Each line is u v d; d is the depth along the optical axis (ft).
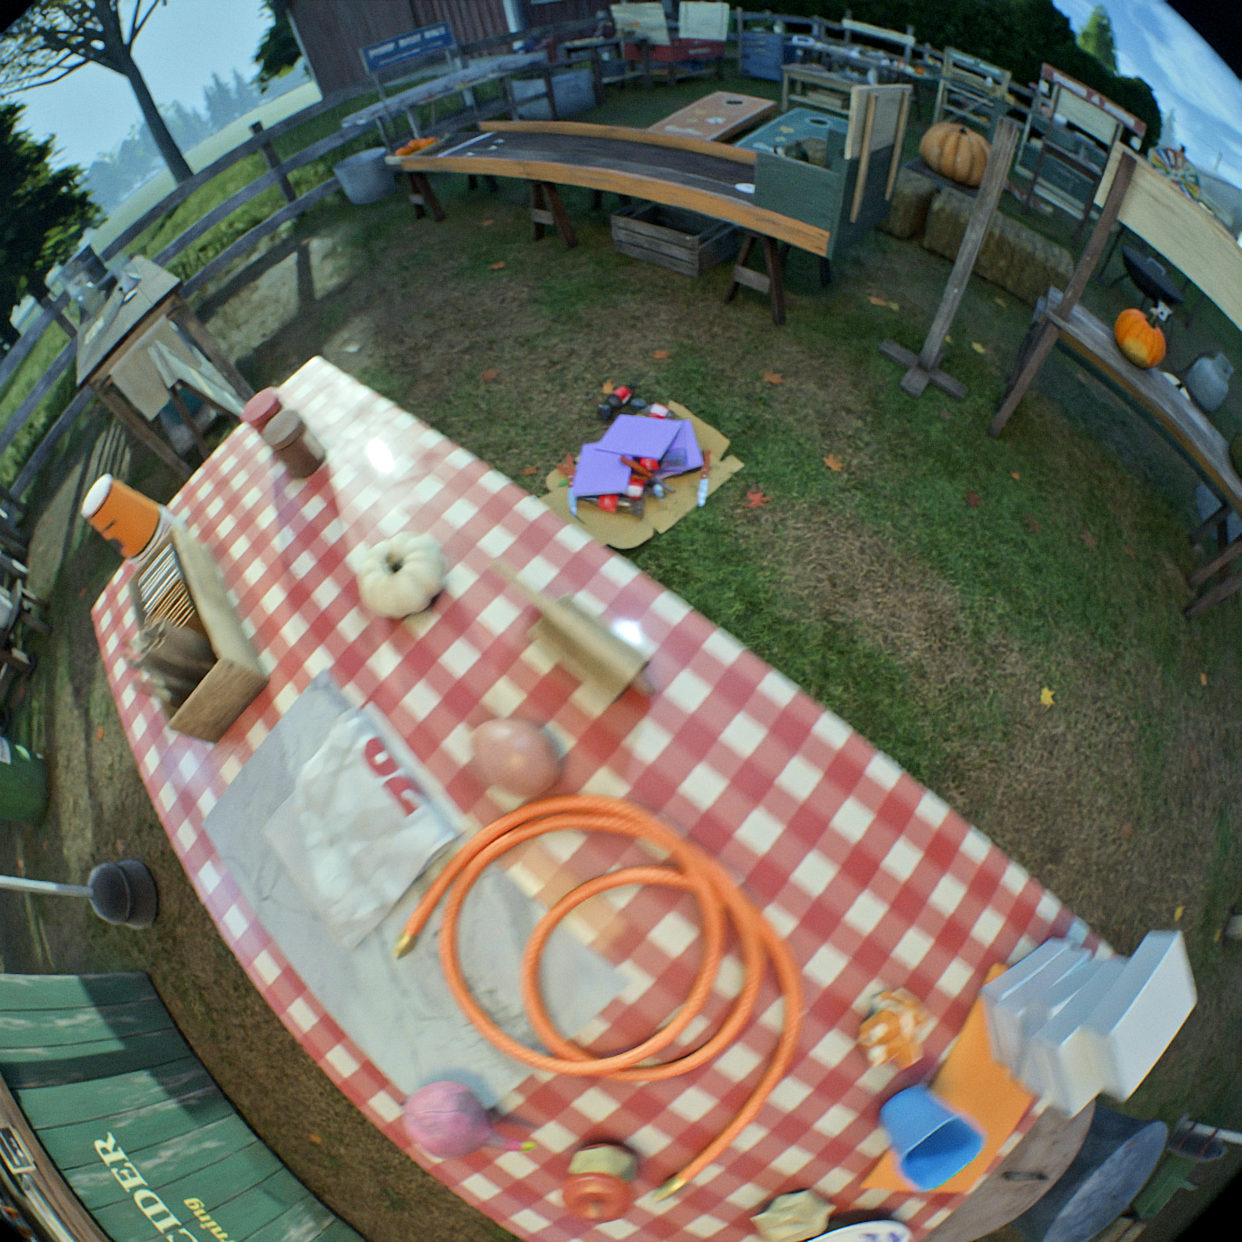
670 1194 0.834
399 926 1.266
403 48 7.604
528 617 1.582
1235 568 3.810
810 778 1.311
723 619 4.606
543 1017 1.112
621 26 10.520
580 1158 0.914
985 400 5.322
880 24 13.682
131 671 1.723
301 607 1.705
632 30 10.294
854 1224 0.700
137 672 1.716
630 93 12.634
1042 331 3.884
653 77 12.658
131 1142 1.493
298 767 1.476
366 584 1.538
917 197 6.028
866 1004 1.046
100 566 6.212
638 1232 0.806
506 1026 1.135
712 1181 0.874
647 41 10.884
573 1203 0.733
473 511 1.758
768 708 1.397
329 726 1.517
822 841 1.243
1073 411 5.168
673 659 1.482
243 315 8.533
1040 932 1.007
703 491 5.146
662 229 6.229
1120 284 6.713
